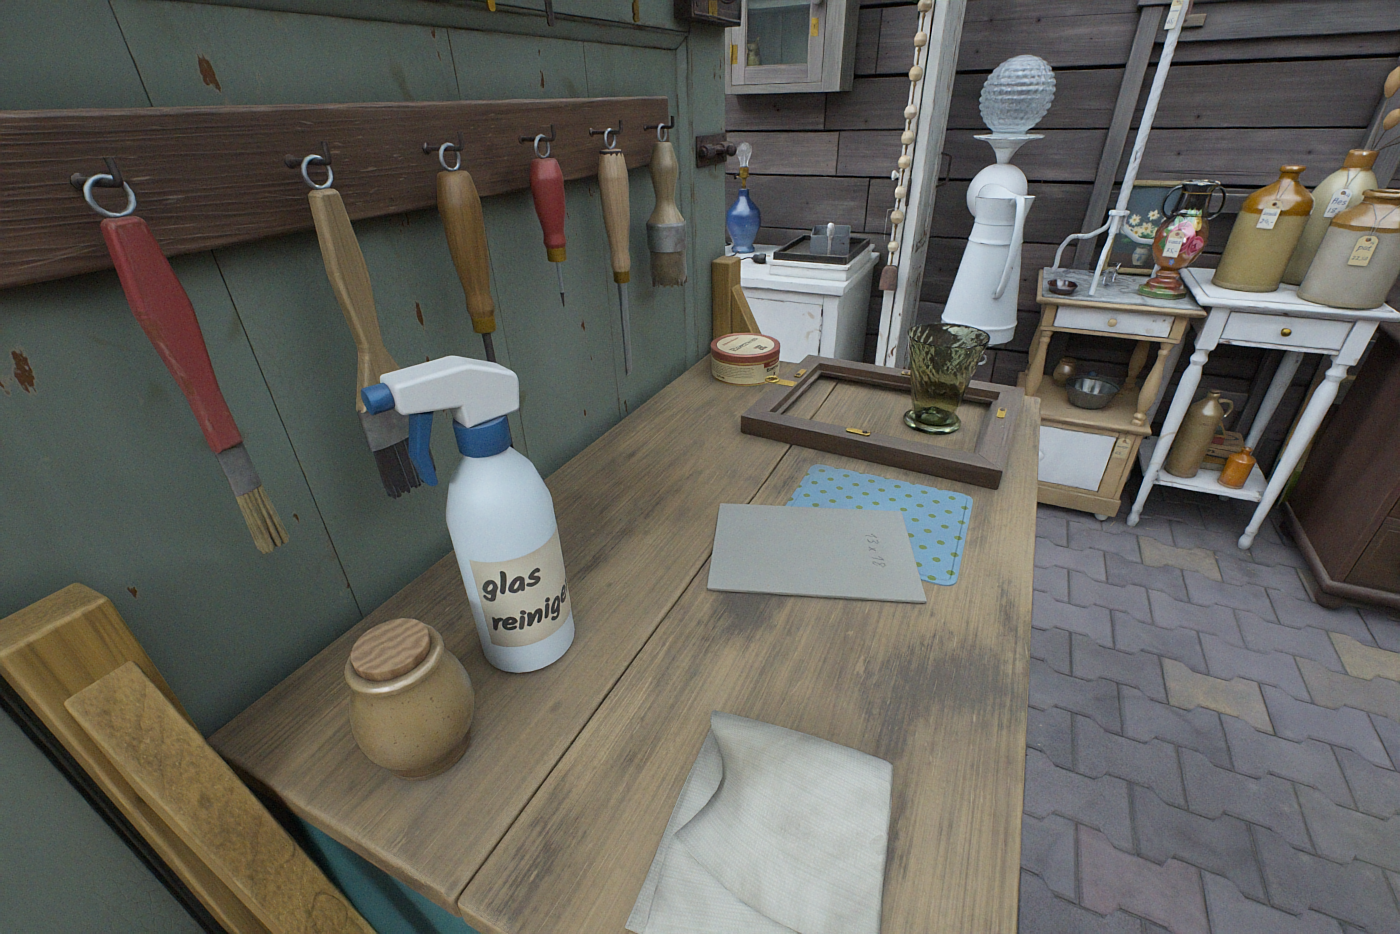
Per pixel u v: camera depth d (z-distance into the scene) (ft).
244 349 1.304
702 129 2.763
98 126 0.988
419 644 1.154
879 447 2.237
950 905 1.035
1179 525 6.701
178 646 1.309
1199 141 6.074
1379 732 4.529
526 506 1.282
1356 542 5.202
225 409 1.159
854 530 1.905
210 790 1.154
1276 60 5.771
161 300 1.036
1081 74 6.217
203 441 1.271
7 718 1.052
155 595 1.251
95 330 1.083
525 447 2.190
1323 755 4.374
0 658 0.952
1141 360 6.755
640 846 1.129
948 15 5.360
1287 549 6.308
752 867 1.050
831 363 2.919
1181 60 5.863
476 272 1.611
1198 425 6.081
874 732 1.319
